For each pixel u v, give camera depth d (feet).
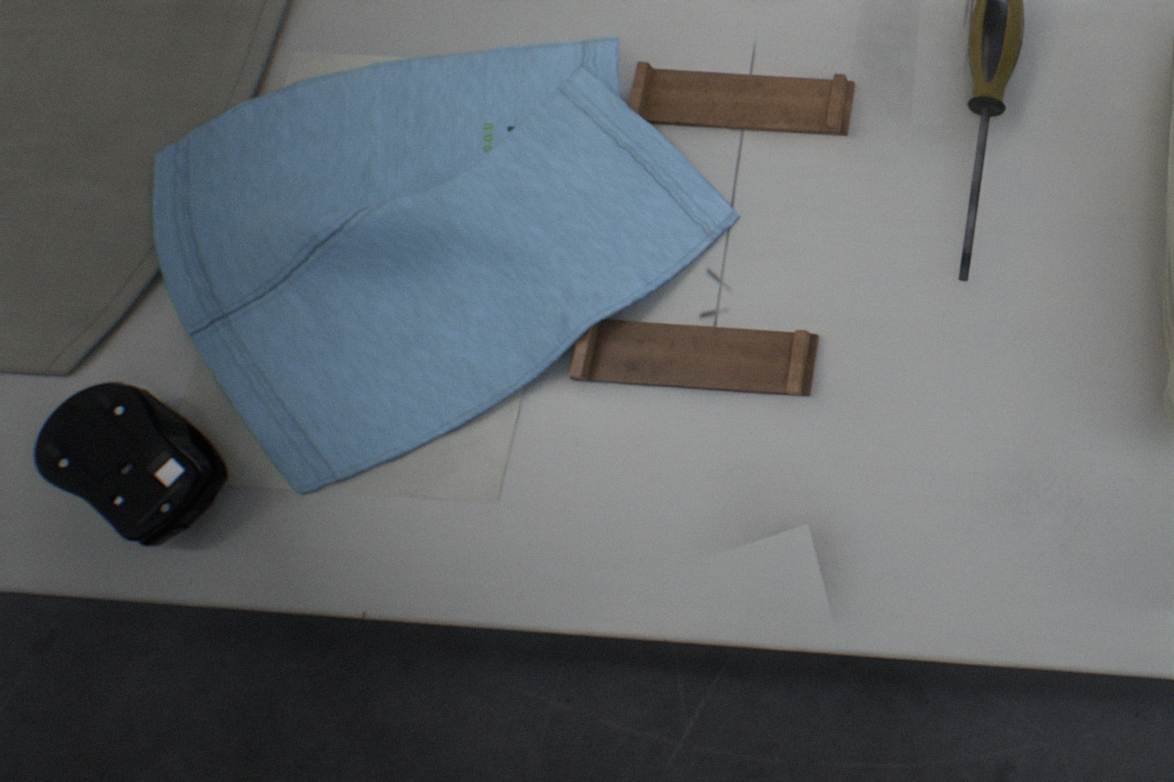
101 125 2.346
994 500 2.103
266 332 2.192
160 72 2.387
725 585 2.053
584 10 2.452
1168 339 2.076
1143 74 2.399
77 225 2.272
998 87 2.290
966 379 2.179
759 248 2.269
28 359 2.178
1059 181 2.317
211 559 2.068
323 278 2.211
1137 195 2.307
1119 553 2.071
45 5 2.437
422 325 2.197
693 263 2.258
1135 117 2.366
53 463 2.004
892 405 2.163
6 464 2.126
